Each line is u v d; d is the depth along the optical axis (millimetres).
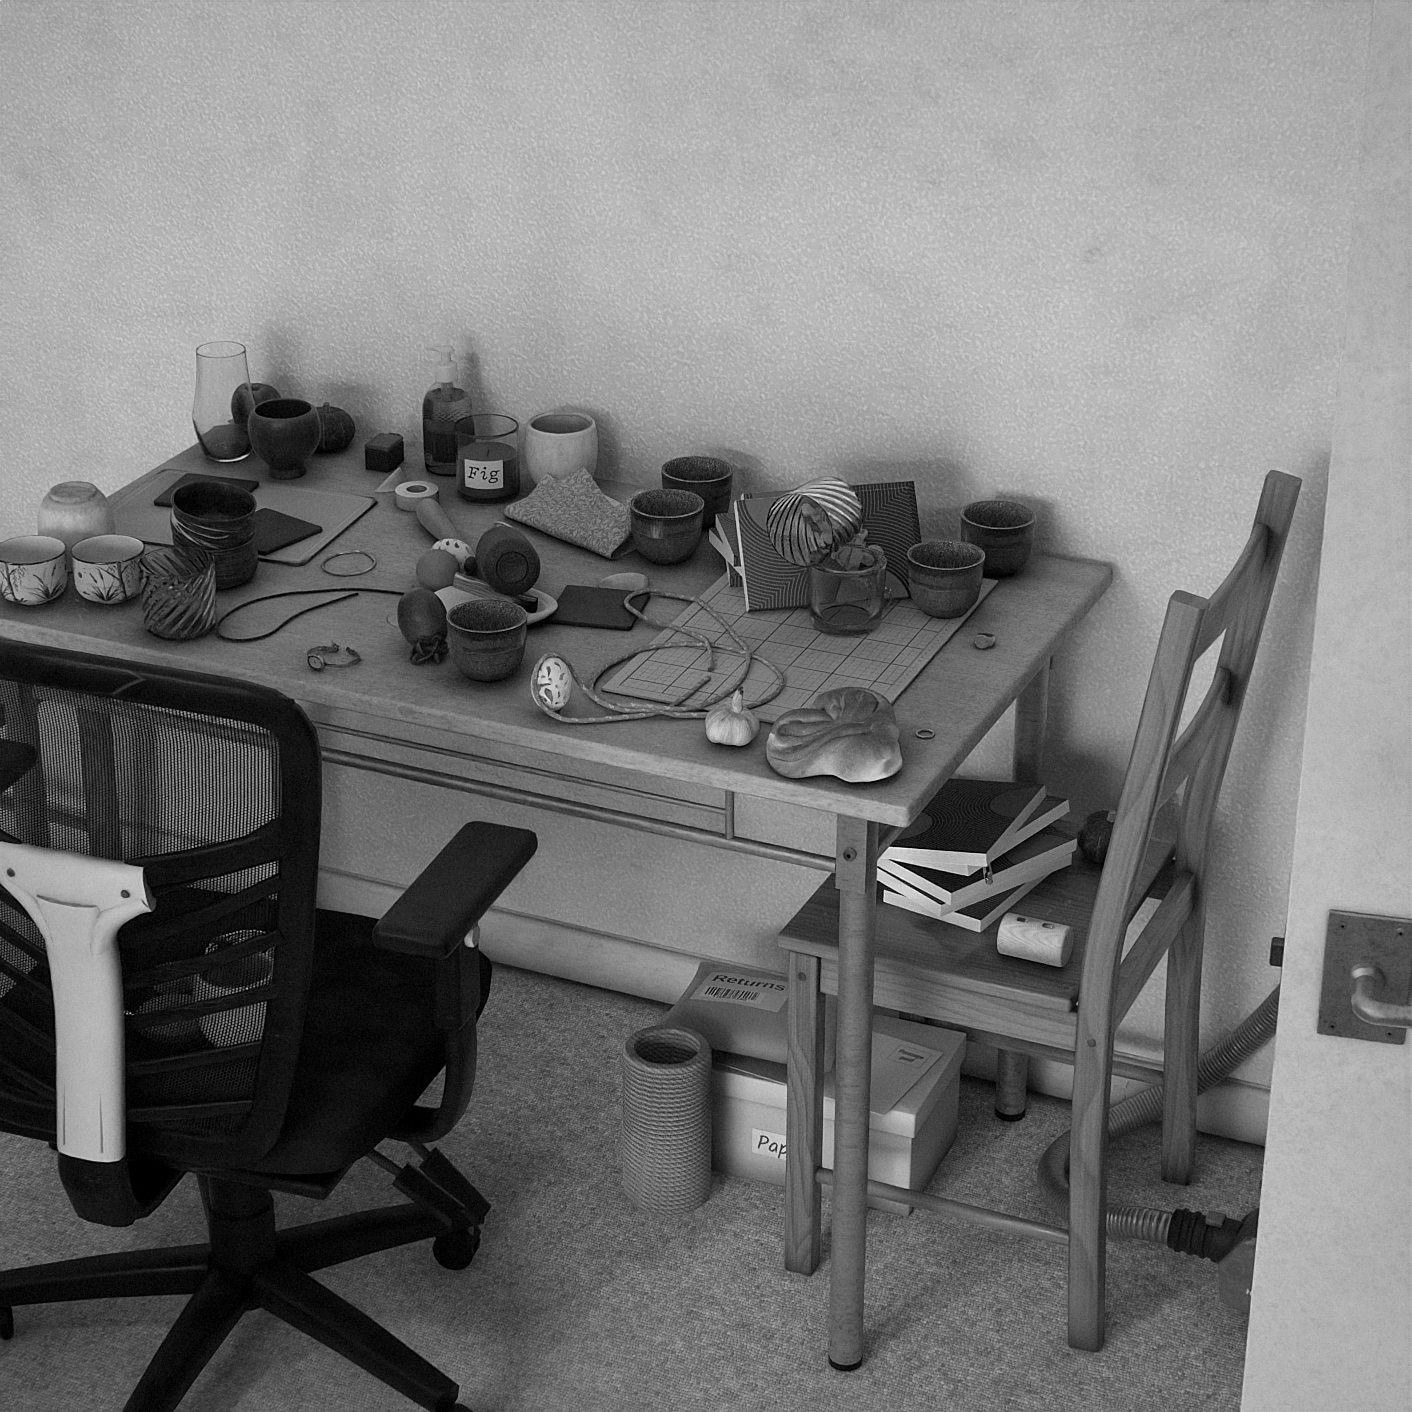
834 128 3677
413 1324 3626
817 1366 3559
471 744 4254
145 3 4006
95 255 4195
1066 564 3730
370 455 3984
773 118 3704
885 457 3819
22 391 4339
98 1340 3597
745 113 3717
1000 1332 3617
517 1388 3522
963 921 3545
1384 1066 2361
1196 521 3681
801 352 3810
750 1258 3744
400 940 3067
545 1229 3795
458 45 3841
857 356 3781
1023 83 3558
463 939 3166
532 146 3854
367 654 3495
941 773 3248
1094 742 3853
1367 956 2322
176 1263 3513
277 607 3609
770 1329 3620
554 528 3779
